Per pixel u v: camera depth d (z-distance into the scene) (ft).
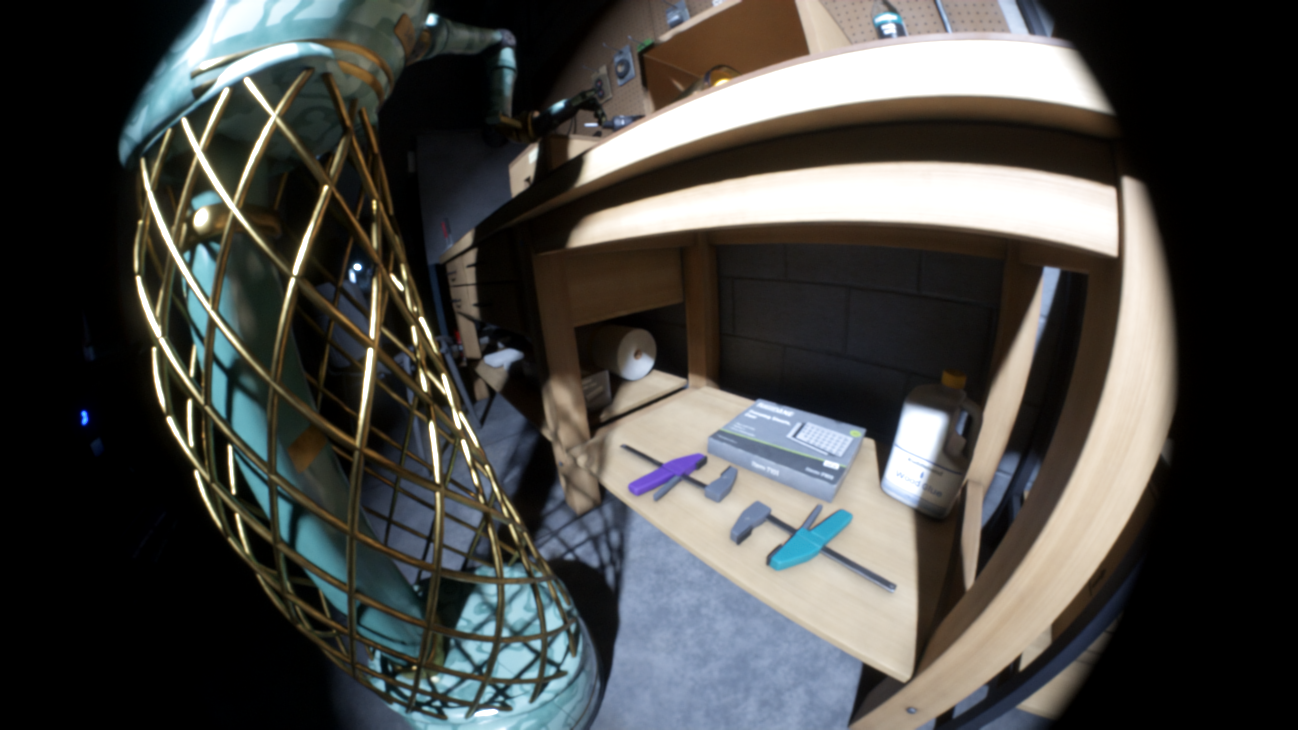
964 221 0.467
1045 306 1.118
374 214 0.728
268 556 2.111
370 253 0.672
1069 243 0.250
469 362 5.889
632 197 1.353
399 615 0.689
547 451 4.283
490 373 5.102
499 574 0.934
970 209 0.444
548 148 2.538
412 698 0.764
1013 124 0.268
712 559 1.605
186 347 4.178
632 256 3.169
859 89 0.454
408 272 0.938
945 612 0.900
